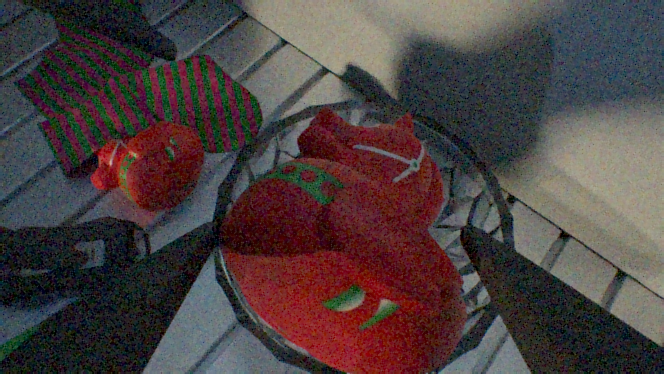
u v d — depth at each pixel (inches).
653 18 11.49
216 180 18.72
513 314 4.34
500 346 16.79
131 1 20.86
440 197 7.47
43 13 21.70
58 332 3.56
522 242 18.46
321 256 5.28
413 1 15.74
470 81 16.55
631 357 3.33
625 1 11.62
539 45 13.91
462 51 15.87
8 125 19.15
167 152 16.34
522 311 4.16
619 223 16.68
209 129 19.57
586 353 3.38
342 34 19.14
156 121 19.58
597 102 13.99
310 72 21.28
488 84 16.13
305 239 5.30
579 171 16.22
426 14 15.76
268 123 20.56
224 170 18.93
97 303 4.02
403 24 16.71
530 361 3.95
